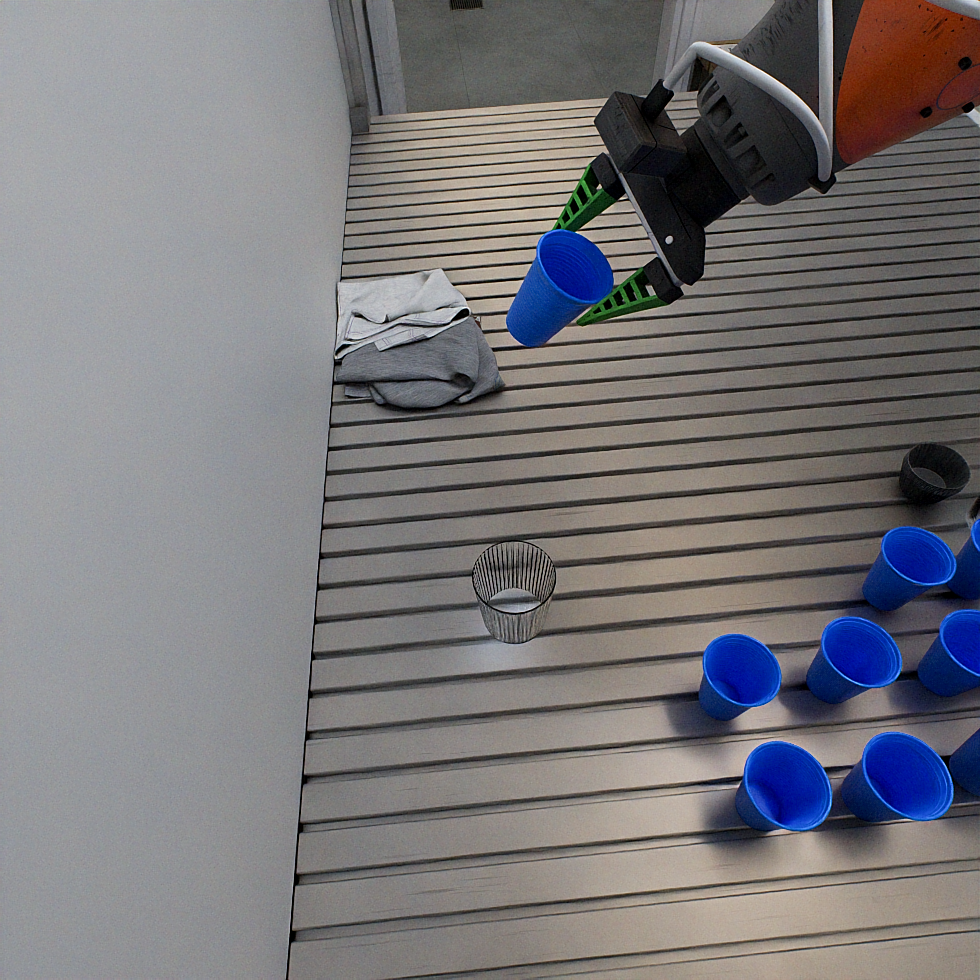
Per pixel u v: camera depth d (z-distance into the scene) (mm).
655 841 615
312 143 989
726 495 831
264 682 566
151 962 351
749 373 958
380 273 1134
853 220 1179
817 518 806
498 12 3877
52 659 294
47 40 332
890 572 679
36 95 319
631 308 501
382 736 669
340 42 1333
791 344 1000
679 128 1403
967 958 546
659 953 565
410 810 628
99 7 388
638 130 388
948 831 601
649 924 567
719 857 595
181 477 440
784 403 921
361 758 657
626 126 391
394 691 697
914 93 373
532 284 527
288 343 746
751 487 845
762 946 565
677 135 408
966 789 617
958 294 1046
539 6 3911
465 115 1468
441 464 888
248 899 489
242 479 557
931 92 372
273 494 639
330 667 715
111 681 338
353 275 1133
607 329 1026
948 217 1172
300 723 660
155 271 430
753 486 844
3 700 262
